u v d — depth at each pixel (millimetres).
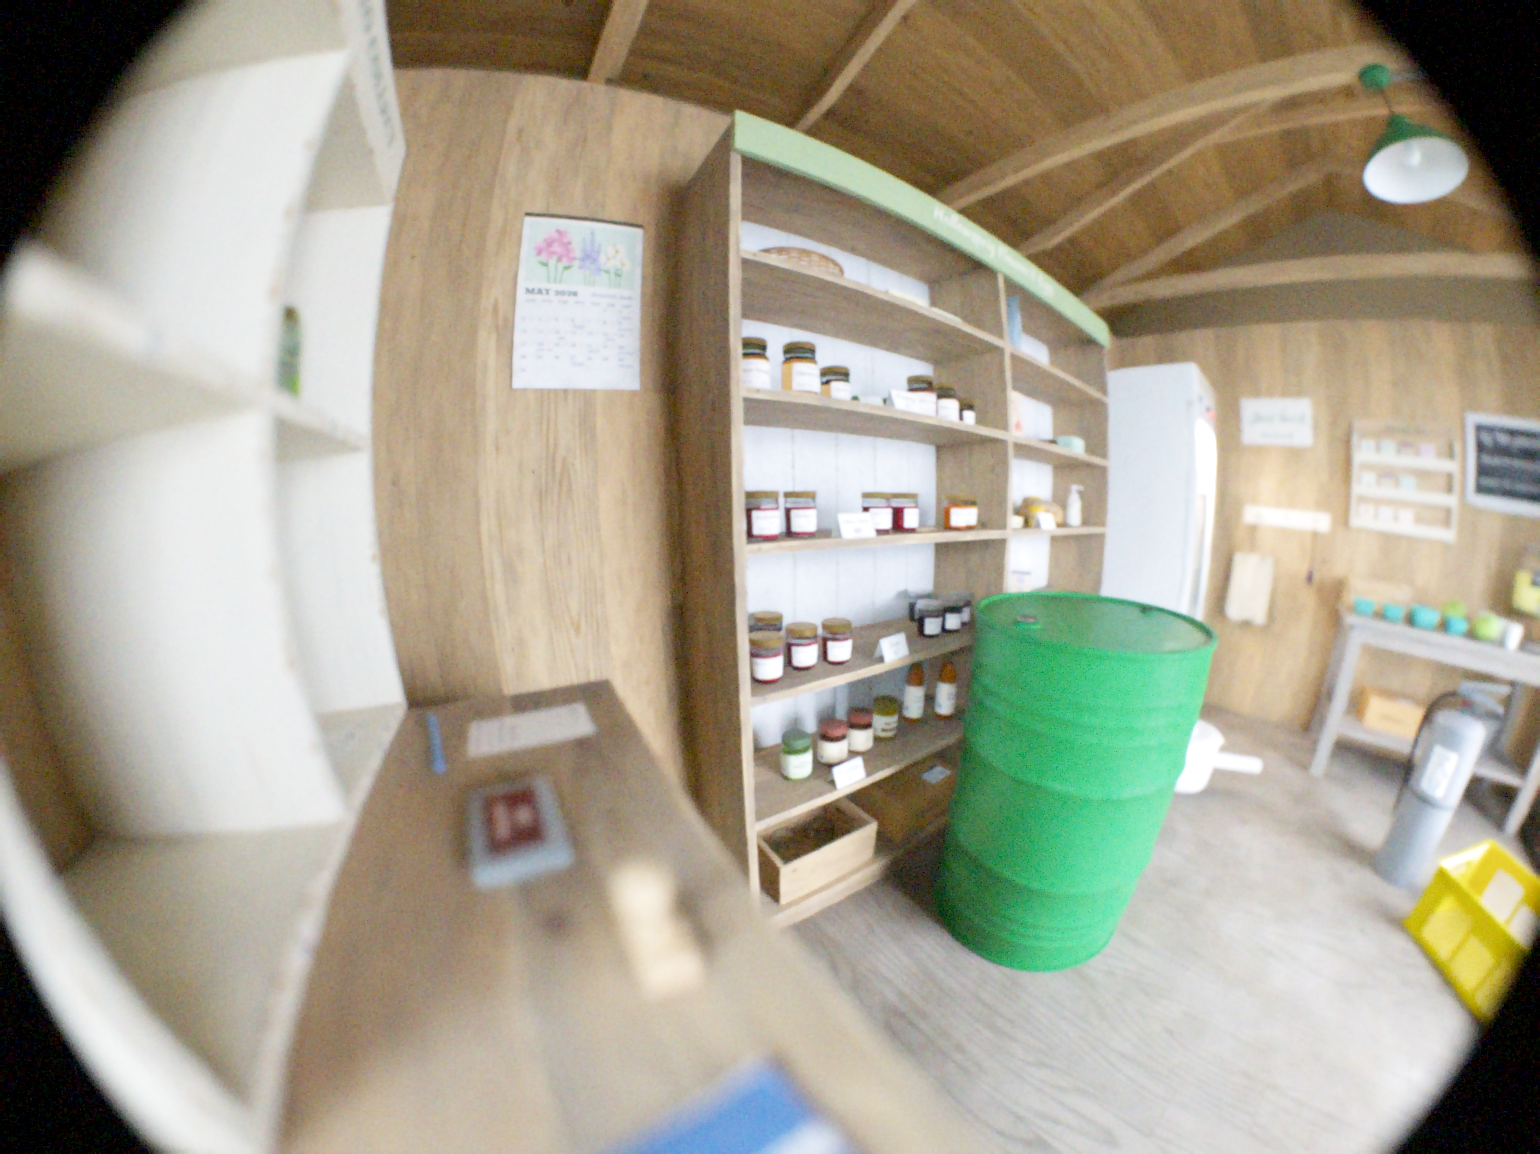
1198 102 488
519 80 611
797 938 1049
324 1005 117
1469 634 605
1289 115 475
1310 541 1483
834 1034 157
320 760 235
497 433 820
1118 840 733
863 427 1121
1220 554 1970
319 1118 62
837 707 1397
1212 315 1706
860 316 1009
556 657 961
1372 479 1112
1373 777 987
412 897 211
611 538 986
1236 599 1870
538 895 237
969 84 861
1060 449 1374
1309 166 688
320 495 380
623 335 907
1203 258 1540
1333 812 942
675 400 1004
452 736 429
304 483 366
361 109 186
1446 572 795
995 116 976
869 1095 125
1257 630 1797
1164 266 1670
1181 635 763
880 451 1322
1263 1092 289
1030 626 874
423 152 570
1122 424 1715
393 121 262
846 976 917
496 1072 119
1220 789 1332
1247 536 1811
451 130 583
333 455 380
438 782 343
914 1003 816
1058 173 1195
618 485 973
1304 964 507
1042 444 1303
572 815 324
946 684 1357
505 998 161
